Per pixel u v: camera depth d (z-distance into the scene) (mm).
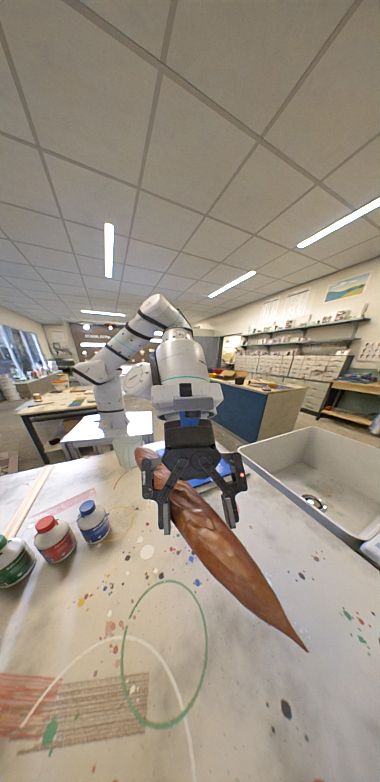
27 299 3707
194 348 286
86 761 140
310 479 819
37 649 193
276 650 193
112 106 816
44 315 5239
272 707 161
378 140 943
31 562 262
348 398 2562
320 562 274
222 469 475
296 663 184
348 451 760
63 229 1623
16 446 1838
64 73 720
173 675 177
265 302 3532
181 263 2224
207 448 224
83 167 1081
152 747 145
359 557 281
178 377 244
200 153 1006
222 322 4901
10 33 631
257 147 976
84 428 780
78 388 2163
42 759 140
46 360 6503
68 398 1709
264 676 177
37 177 1145
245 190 1232
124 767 138
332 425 2405
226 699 165
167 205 1358
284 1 573
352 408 2540
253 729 152
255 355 3762
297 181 1167
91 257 2087
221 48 661
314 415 2771
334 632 205
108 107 819
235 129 898
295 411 1772
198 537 168
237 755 142
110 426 772
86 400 1636
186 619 215
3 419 2595
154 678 176
